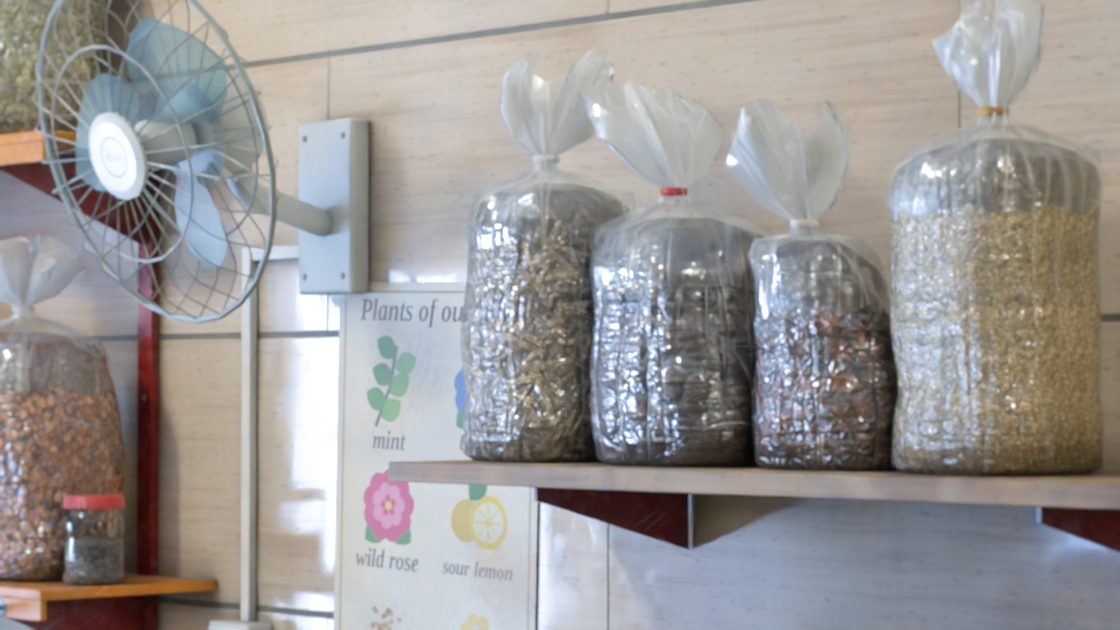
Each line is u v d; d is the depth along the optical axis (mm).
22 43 3472
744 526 2836
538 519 3052
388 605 3226
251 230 3427
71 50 3213
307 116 3353
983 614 2618
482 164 3128
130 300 3607
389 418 3230
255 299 3412
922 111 2681
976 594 2624
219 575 3461
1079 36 2551
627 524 2828
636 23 2959
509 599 3079
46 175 3463
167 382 3546
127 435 3606
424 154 3199
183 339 3525
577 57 3022
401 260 3225
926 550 2668
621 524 2822
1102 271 2529
